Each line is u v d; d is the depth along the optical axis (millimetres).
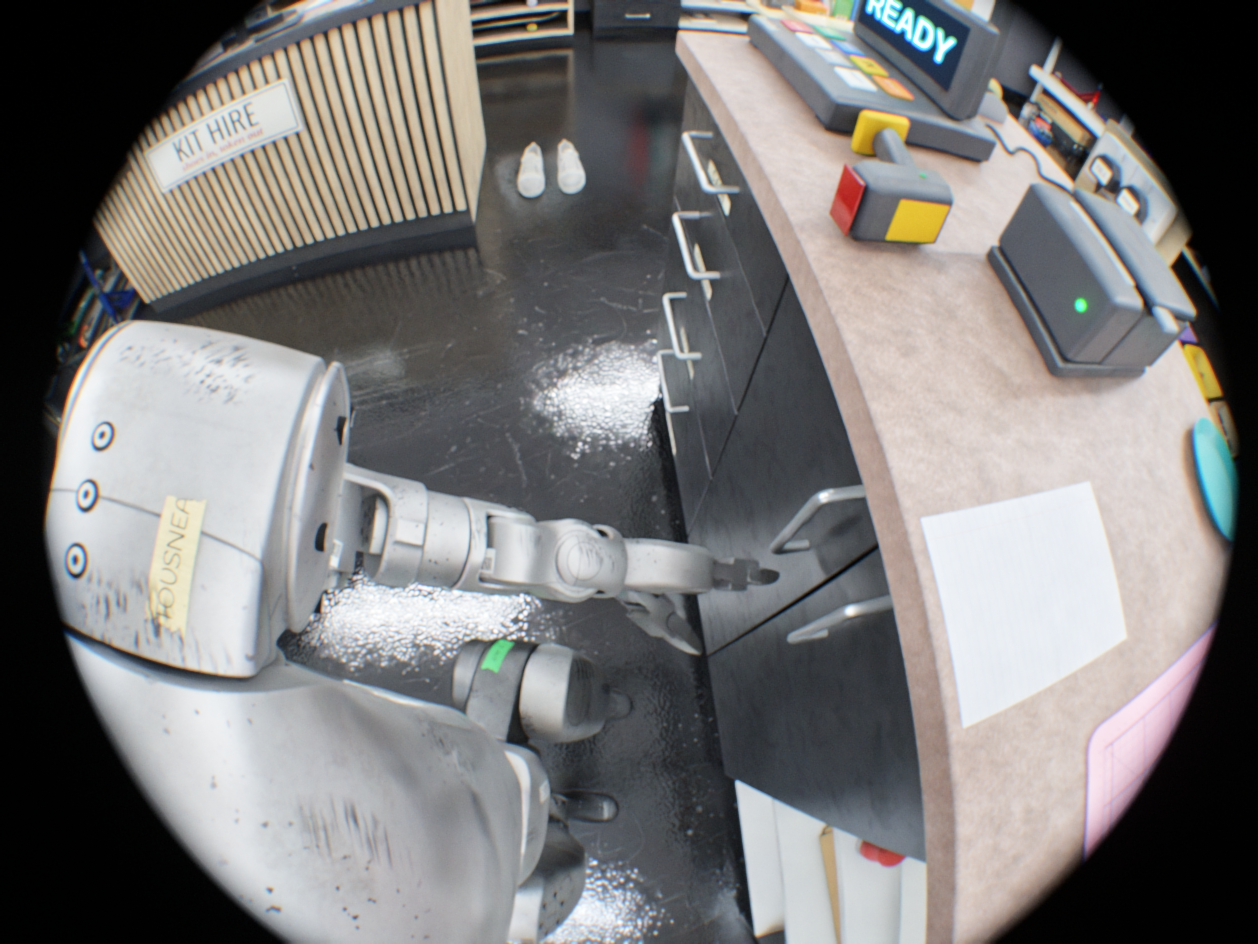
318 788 71
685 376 986
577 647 1121
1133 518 291
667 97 2119
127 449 66
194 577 68
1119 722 220
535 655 454
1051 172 528
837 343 347
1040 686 240
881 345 337
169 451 72
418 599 1142
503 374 1402
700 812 972
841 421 401
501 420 1344
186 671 64
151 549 63
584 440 1330
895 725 326
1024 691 239
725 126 490
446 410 1349
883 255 379
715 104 506
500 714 408
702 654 1126
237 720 63
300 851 59
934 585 268
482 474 1280
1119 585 267
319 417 98
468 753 163
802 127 462
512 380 1395
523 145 1885
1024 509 290
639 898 873
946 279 375
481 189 1748
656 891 883
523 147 1878
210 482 76
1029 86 2878
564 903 390
